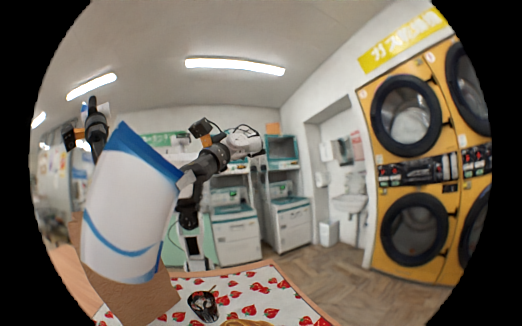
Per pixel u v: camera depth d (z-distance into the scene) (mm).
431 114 386
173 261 1206
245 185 2142
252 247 1494
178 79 1416
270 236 1924
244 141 502
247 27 882
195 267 599
